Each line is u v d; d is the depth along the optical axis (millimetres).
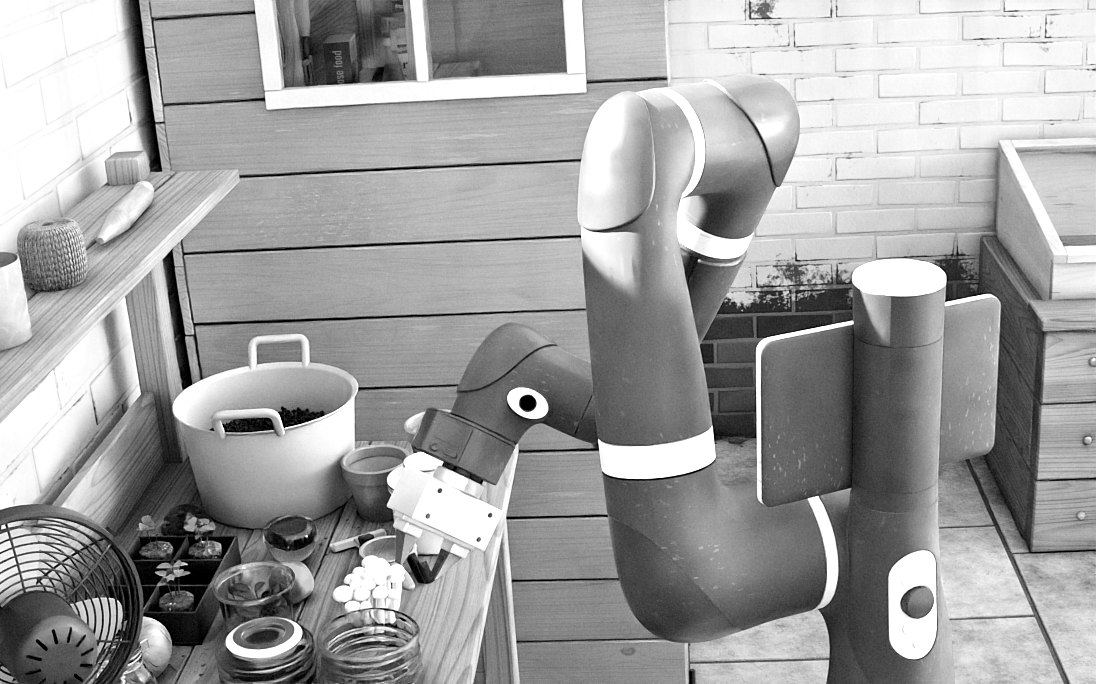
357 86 2347
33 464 1968
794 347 1322
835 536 1409
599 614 2648
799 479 1366
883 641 1395
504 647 2373
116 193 2106
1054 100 3989
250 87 2364
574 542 2601
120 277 1724
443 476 1681
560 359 1688
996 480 3990
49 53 2054
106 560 1406
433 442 1675
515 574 2633
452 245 2431
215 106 2379
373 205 2418
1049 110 4000
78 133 2161
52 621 1309
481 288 2454
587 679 2697
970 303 1379
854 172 4101
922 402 1319
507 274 2442
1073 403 3491
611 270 1343
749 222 1486
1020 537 3707
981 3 3915
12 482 1896
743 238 1503
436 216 2417
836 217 4150
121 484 2111
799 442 1353
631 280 1334
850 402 1359
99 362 2216
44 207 2025
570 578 2628
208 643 1793
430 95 2343
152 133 2481
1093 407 3483
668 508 1364
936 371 1320
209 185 2118
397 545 1664
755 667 3251
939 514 3857
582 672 2693
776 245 4191
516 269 2438
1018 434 3718
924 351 1303
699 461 1370
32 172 1987
